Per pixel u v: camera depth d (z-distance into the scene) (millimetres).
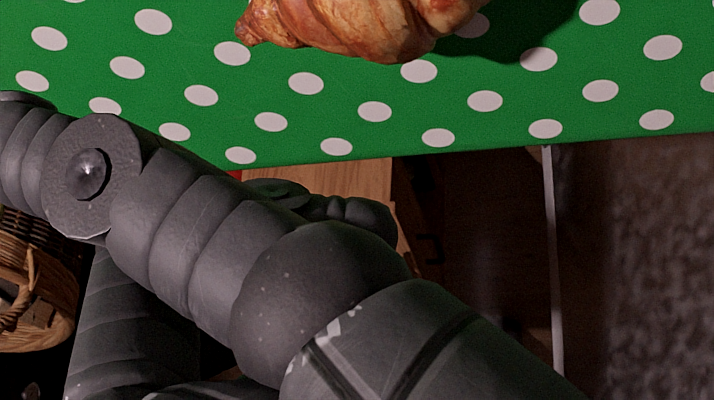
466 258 2224
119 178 85
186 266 79
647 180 1070
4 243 1275
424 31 314
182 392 74
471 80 391
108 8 363
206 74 401
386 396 63
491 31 361
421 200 1818
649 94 390
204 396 73
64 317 1393
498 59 377
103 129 87
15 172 92
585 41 361
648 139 1091
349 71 392
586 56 370
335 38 321
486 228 2072
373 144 444
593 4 341
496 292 2403
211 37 377
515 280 2324
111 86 414
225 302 77
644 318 1002
